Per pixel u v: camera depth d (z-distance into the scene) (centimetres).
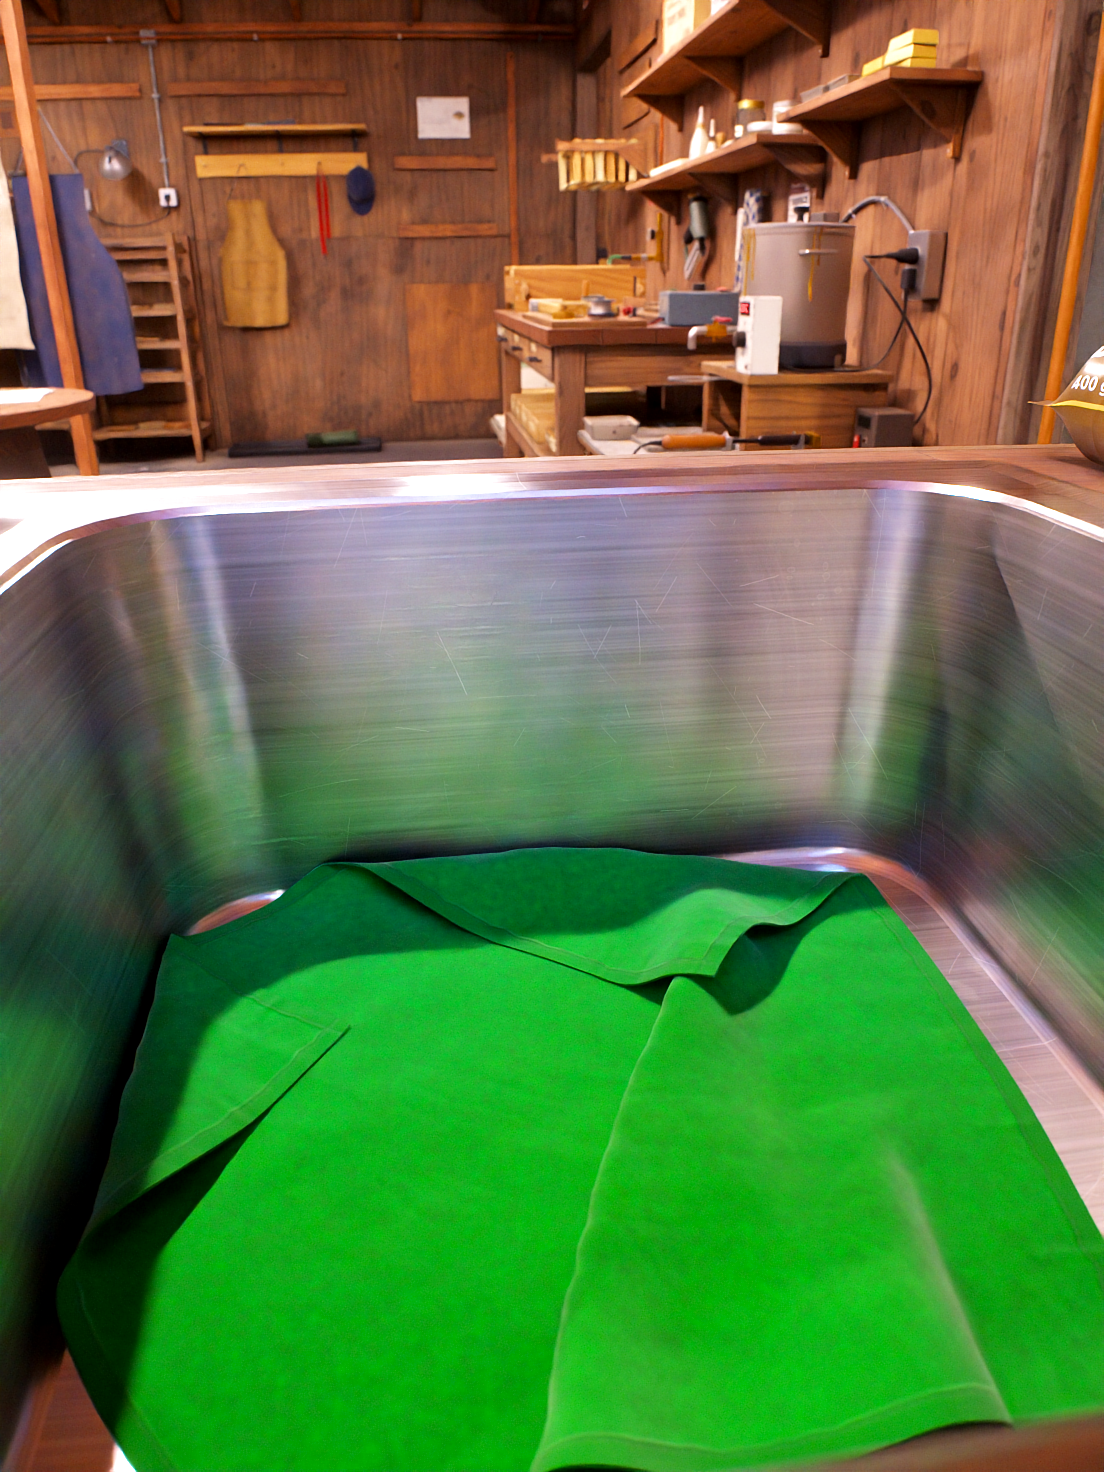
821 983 38.8
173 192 573.0
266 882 44.3
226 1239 28.6
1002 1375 24.5
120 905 36.1
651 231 398.8
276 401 631.8
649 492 40.9
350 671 41.7
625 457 48.8
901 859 46.0
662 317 255.4
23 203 319.9
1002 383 178.5
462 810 44.5
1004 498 39.2
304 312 612.7
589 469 45.9
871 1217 27.5
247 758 42.3
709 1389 23.9
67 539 35.1
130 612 38.1
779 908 42.1
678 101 363.0
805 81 253.6
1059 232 166.4
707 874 43.9
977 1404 22.3
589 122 585.6
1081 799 34.7
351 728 42.5
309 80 561.0
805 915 41.9
